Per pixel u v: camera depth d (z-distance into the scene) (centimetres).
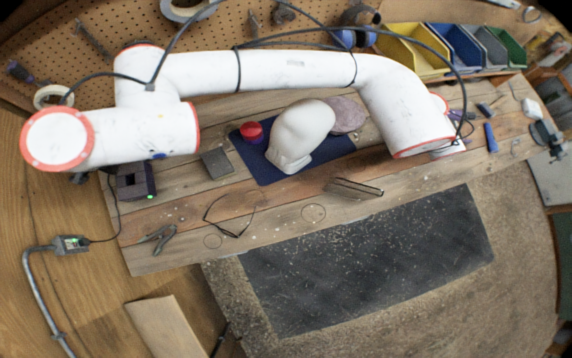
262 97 94.4
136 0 35.2
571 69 115.5
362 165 89.5
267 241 84.9
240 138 90.8
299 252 171.3
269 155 79.8
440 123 35.7
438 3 55.4
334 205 87.0
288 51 33.7
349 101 85.1
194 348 73.0
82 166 23.8
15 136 53.9
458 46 73.1
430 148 43.2
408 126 36.9
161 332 74.0
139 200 87.3
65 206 70.4
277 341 159.8
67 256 62.2
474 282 165.7
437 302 163.6
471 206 176.4
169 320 74.9
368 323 161.8
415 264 169.1
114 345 58.8
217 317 149.4
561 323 146.1
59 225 64.4
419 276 167.4
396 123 38.2
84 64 48.2
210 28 52.3
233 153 90.3
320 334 160.7
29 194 55.8
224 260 170.5
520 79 99.1
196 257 83.9
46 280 49.6
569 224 142.1
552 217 163.9
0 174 45.9
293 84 36.4
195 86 30.6
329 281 167.6
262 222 86.1
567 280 141.6
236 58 30.5
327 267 169.3
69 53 41.9
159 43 51.9
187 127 26.8
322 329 161.5
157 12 41.2
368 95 41.0
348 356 156.7
